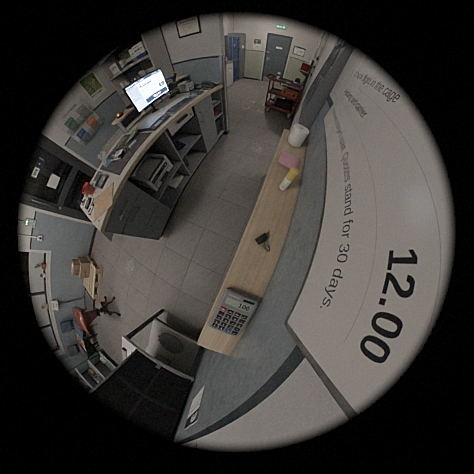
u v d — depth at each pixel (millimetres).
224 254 1374
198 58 420
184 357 911
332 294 86
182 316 1238
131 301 1237
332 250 113
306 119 342
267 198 339
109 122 771
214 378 233
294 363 79
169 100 720
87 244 1225
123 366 284
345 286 75
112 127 881
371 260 57
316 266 133
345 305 65
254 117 1796
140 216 862
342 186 121
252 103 1927
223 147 1628
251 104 1915
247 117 1792
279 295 215
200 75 658
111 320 1134
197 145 1362
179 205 1469
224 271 1344
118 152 523
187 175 1412
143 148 581
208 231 1415
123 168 551
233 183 1516
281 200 338
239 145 1636
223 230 1417
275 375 85
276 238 321
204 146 1351
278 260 311
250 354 174
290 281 202
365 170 77
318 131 269
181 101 660
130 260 1342
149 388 244
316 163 252
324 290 100
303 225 241
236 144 1640
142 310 1223
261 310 258
